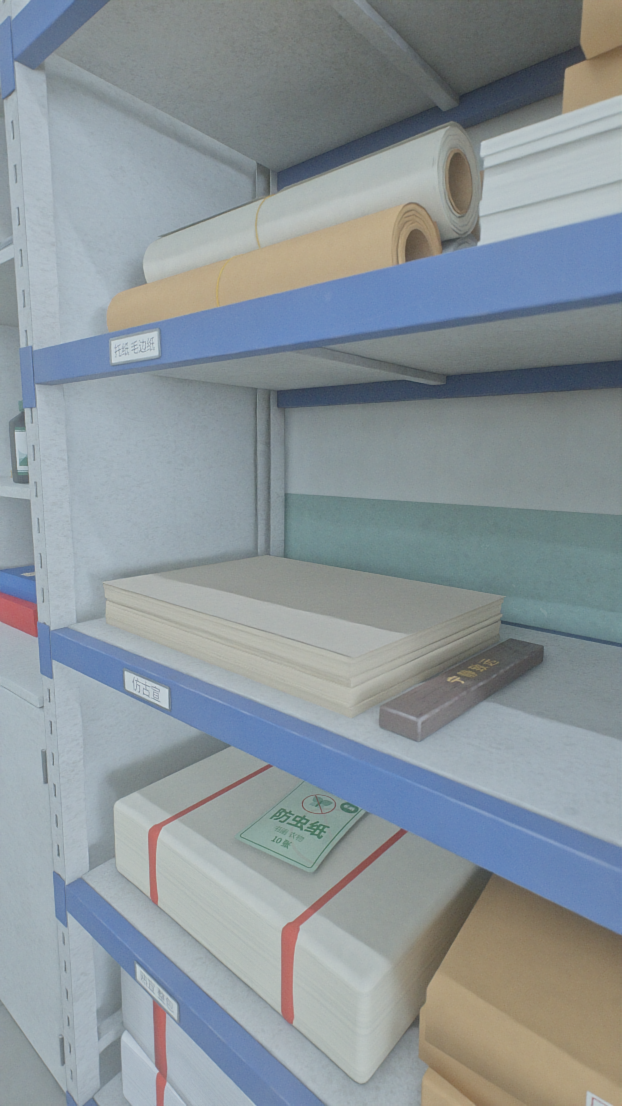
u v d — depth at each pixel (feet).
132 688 2.288
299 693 1.961
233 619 2.166
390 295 1.361
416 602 2.443
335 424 3.528
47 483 2.629
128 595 2.639
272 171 3.441
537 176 1.296
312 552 3.755
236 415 3.718
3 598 4.192
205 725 2.012
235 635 2.152
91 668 2.491
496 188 1.353
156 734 3.511
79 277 2.858
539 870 1.281
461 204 1.937
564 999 1.729
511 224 1.335
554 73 2.451
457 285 1.253
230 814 2.837
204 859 2.524
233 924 2.358
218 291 2.156
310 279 1.878
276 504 3.772
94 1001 3.124
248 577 2.911
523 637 2.645
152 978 2.434
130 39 2.363
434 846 2.620
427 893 2.339
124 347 2.067
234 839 2.654
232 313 1.704
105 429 3.047
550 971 1.822
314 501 3.697
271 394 3.632
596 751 1.627
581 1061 1.554
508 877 1.331
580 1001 1.724
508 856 1.325
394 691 1.988
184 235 2.536
